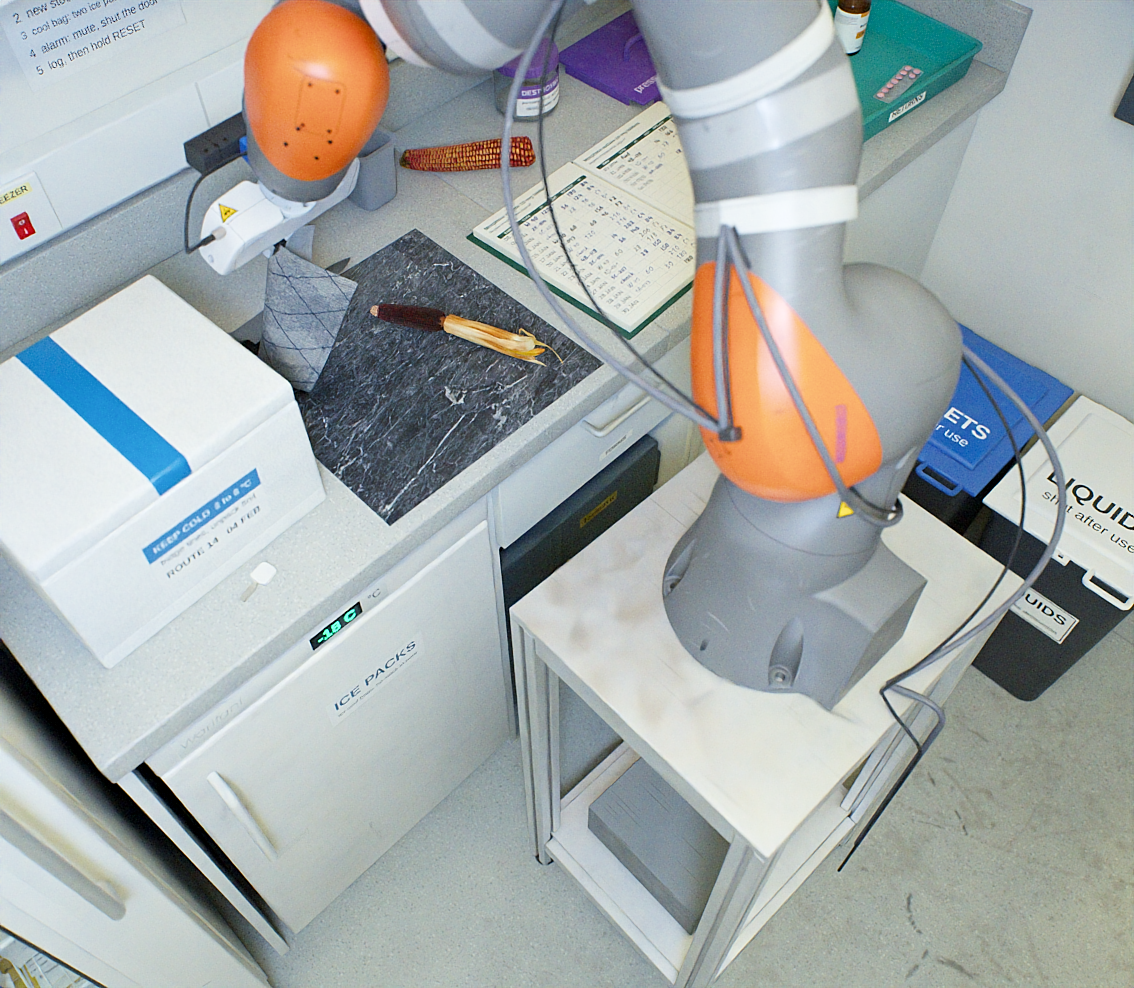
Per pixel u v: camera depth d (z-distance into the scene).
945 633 1.135
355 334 1.354
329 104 0.887
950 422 1.810
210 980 1.408
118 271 1.402
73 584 0.963
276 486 1.112
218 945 1.363
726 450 0.827
